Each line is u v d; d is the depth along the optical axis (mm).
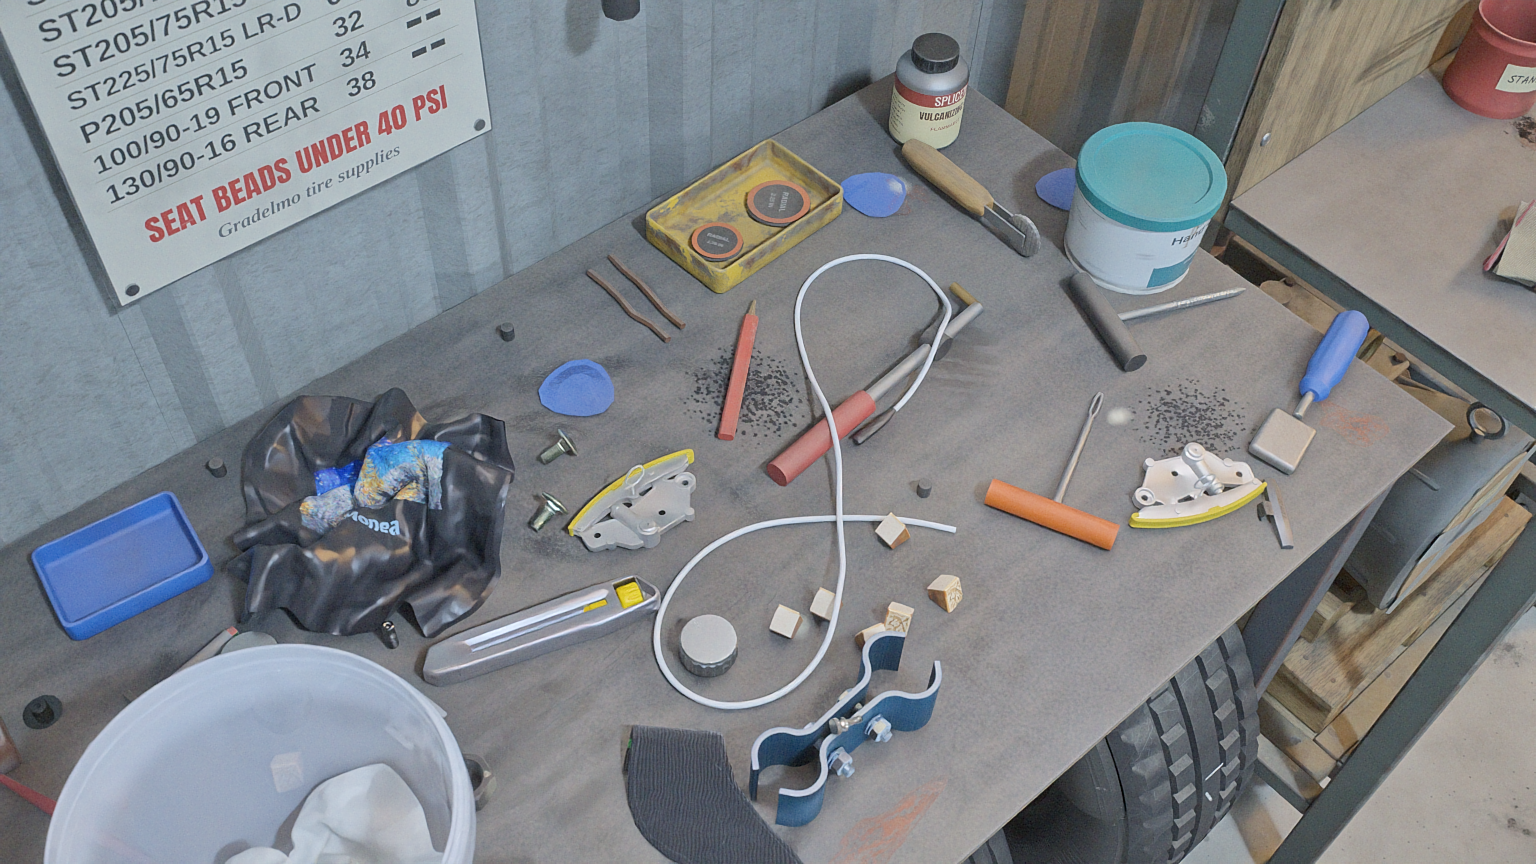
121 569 1018
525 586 1025
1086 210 1196
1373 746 1526
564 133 1237
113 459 1127
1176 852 1393
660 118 1292
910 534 1066
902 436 1122
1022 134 1351
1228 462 1105
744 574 1039
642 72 1254
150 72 904
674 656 995
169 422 1141
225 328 1081
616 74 1232
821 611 1007
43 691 961
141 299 1042
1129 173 1191
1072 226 1230
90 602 1000
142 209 963
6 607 999
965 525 1073
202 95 939
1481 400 1204
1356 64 1302
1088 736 970
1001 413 1141
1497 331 1217
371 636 996
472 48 1066
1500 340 1211
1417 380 2163
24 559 1023
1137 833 1340
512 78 1157
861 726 936
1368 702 1814
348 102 1021
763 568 1042
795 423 1124
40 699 946
